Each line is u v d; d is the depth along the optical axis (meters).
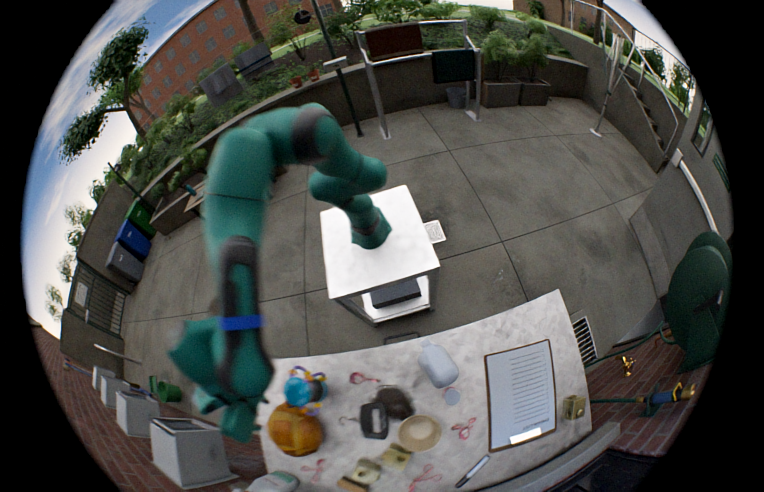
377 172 0.618
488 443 0.394
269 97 2.554
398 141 2.464
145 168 2.991
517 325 0.552
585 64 1.847
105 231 1.996
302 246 1.974
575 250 1.356
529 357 0.490
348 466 0.431
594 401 0.417
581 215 1.479
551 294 0.563
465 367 0.534
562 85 2.341
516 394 0.447
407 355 0.591
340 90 2.469
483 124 2.363
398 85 2.523
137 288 2.508
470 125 2.391
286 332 1.582
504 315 0.579
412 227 0.936
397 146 2.415
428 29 2.375
